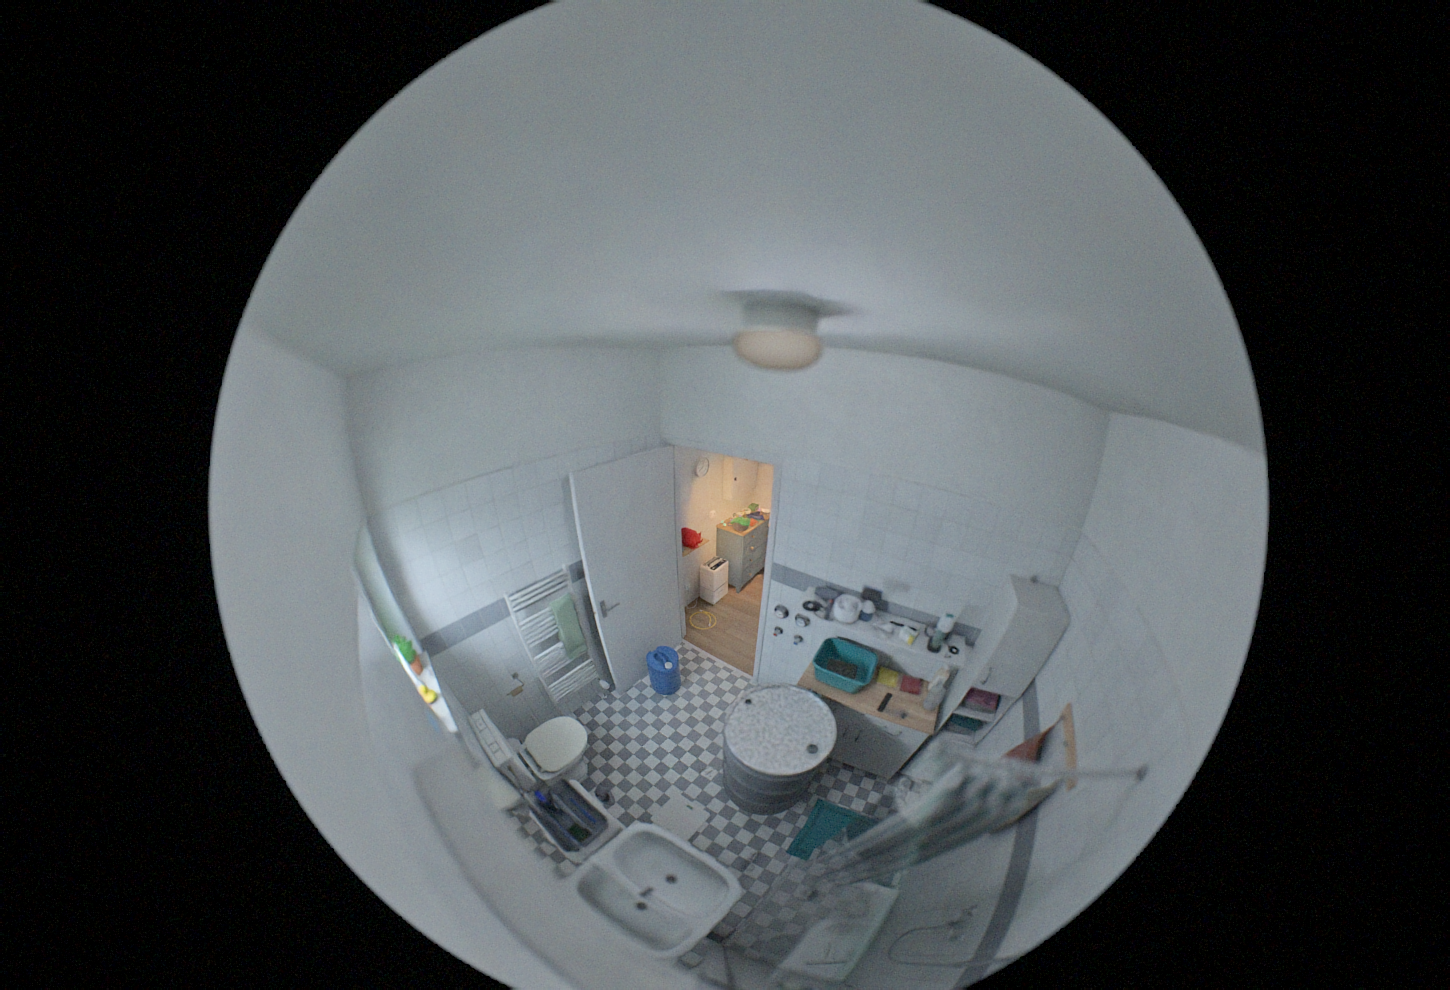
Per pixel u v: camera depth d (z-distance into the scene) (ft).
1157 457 1.519
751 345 2.471
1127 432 2.246
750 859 4.106
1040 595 3.807
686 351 7.048
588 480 6.077
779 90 0.265
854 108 0.284
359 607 1.406
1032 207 0.357
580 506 6.037
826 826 4.786
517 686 5.747
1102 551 2.727
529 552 5.761
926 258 0.999
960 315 1.679
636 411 7.379
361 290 0.521
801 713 5.392
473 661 4.753
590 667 7.342
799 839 4.521
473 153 0.251
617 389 6.737
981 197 0.444
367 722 0.663
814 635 7.361
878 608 6.248
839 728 5.984
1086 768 1.194
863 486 5.769
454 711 3.339
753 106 0.325
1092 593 2.731
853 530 6.121
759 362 2.602
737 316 3.101
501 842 0.731
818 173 0.582
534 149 0.348
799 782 4.476
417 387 3.181
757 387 6.380
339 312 0.526
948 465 4.805
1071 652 2.791
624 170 0.559
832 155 0.483
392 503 3.184
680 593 10.014
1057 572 3.925
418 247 0.531
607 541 6.862
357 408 2.311
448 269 0.842
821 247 1.146
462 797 0.871
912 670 6.125
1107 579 2.417
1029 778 2.101
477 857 0.557
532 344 4.304
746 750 4.640
